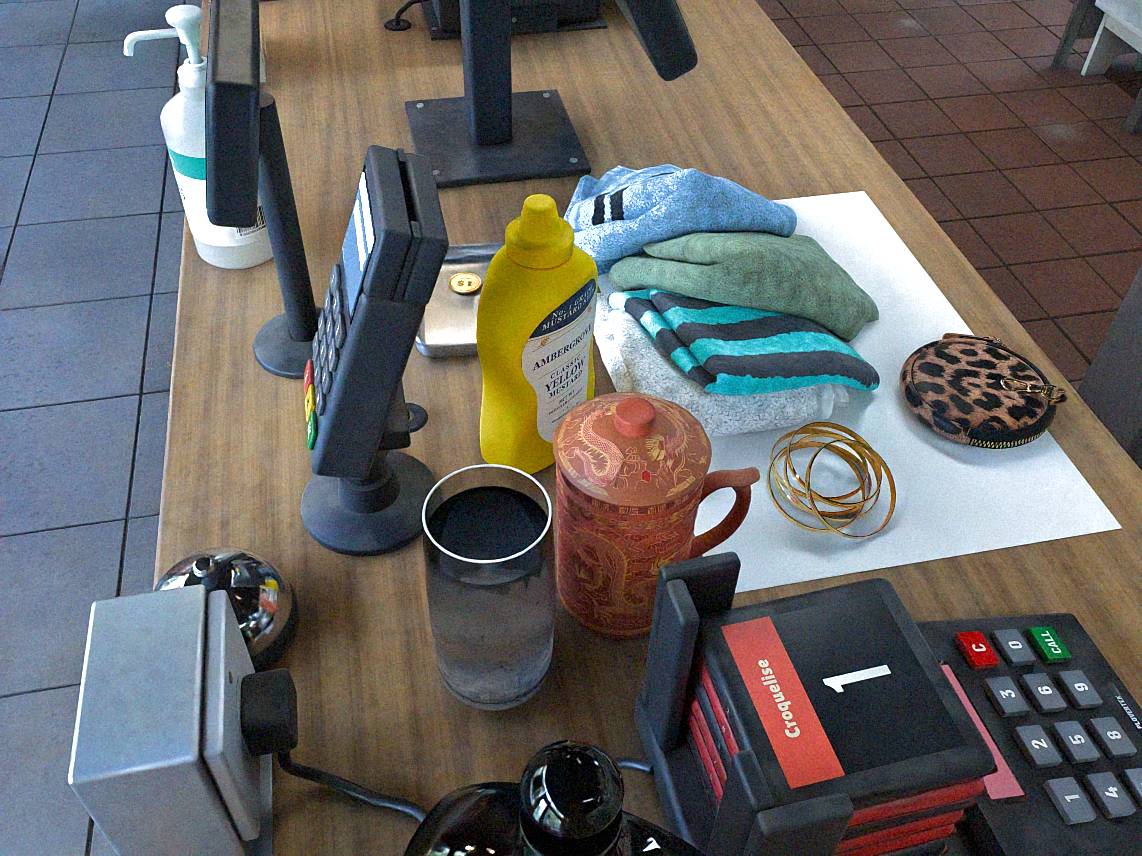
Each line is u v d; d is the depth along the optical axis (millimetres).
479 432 726
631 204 832
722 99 1084
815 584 639
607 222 836
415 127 1011
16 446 1950
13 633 1659
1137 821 507
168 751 417
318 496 669
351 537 647
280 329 783
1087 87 3104
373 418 569
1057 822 494
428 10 1213
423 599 624
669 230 805
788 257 746
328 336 568
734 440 725
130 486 1891
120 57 3088
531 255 592
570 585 592
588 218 857
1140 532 675
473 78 939
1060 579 646
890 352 798
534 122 1024
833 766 424
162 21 3269
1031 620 595
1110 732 539
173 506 671
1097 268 2445
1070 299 2357
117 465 1922
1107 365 1885
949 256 892
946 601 632
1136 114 2875
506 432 665
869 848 464
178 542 650
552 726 566
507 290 604
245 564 584
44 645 1644
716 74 1124
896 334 813
